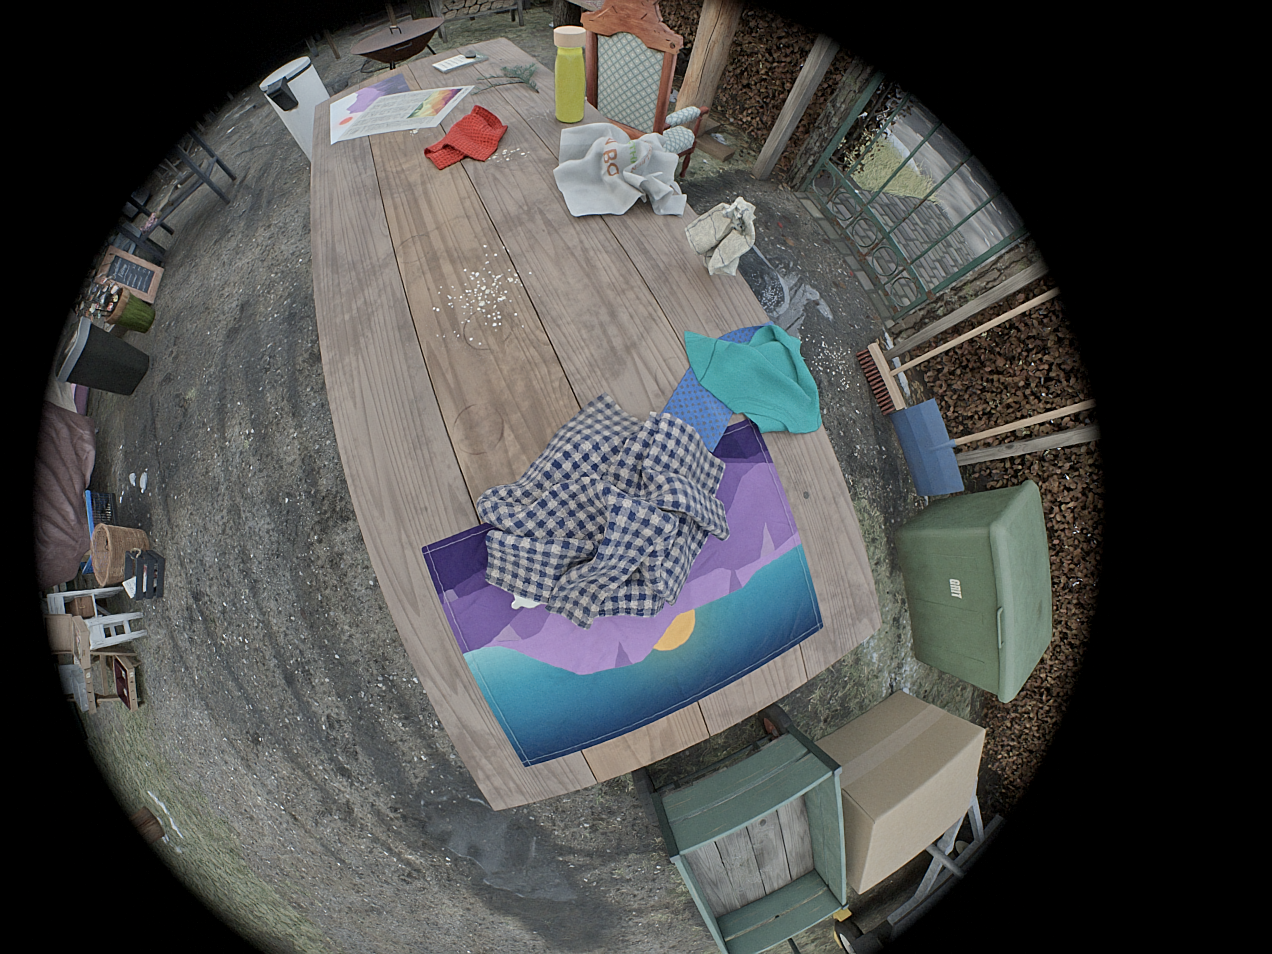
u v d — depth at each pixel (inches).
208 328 48.79
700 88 36.90
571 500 13.57
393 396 16.55
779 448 16.37
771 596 15.84
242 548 45.74
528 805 43.26
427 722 44.18
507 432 16.40
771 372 15.15
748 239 12.53
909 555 42.55
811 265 49.10
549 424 16.42
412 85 19.04
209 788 41.96
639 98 29.93
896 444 46.86
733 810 25.35
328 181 17.93
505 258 17.08
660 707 15.52
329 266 17.21
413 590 15.93
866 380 47.58
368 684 44.50
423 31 36.15
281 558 45.67
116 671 38.39
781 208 50.12
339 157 18.18
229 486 46.44
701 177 50.43
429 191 17.58
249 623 44.91
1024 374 25.62
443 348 16.70
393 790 43.23
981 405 35.62
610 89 30.35
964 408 40.19
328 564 45.64
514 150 17.83
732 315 16.85
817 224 50.00
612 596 14.18
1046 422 23.99
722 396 16.13
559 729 15.46
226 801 41.87
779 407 15.79
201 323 48.96
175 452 46.96
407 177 17.74
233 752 42.98
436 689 15.61
